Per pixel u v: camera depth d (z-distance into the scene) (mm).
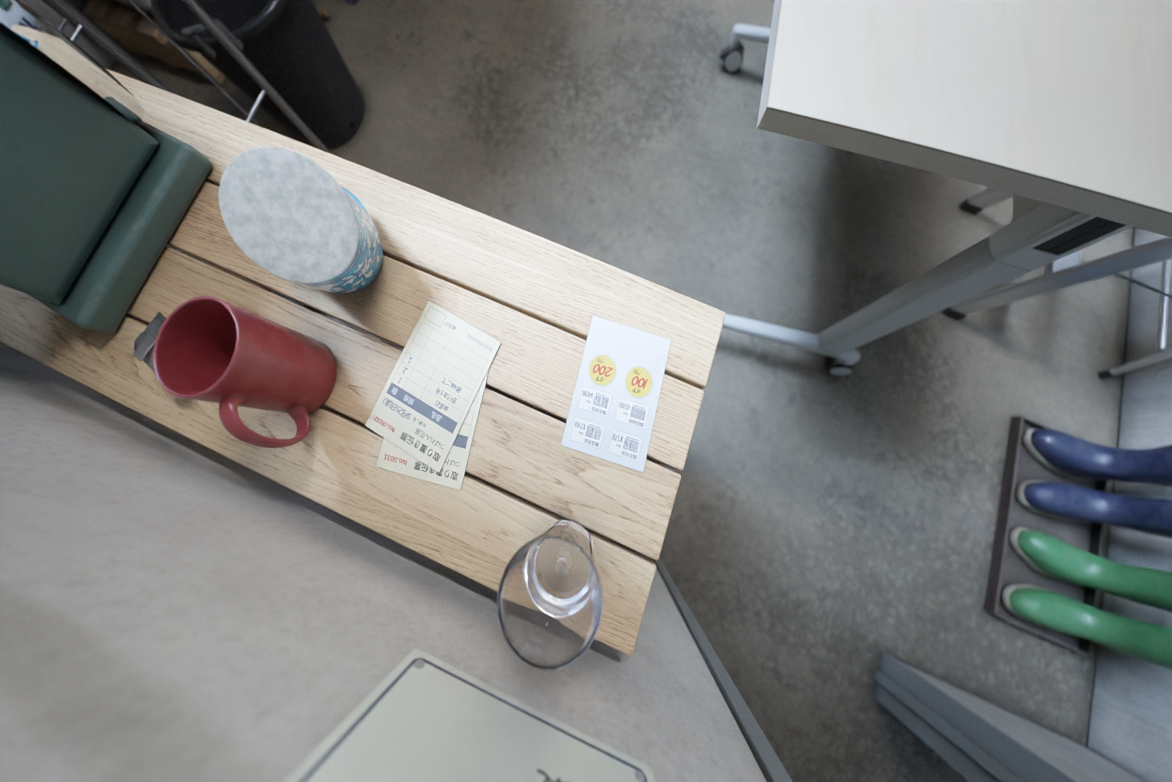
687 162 1183
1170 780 781
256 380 266
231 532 266
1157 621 869
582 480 327
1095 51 369
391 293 355
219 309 269
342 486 328
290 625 208
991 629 968
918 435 1046
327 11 1290
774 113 364
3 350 387
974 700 880
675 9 1276
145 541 219
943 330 1093
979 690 946
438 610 287
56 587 167
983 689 947
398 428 333
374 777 150
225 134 385
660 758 236
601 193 1169
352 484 329
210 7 961
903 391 1066
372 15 1285
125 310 351
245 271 361
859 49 369
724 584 991
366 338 349
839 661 960
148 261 354
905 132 354
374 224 344
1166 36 372
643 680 319
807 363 1080
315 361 317
